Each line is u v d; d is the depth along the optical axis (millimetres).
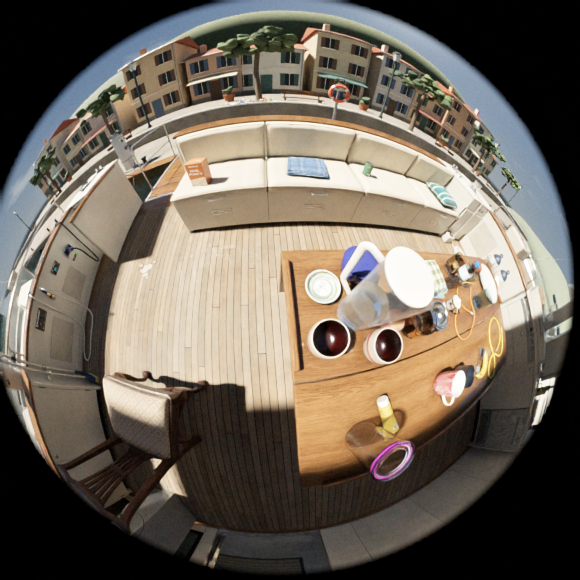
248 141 1025
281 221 1429
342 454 277
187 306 1158
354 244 1410
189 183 1054
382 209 1272
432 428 270
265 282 1247
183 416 832
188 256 1329
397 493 416
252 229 1444
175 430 513
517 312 441
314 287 450
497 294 460
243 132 934
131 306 1131
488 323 400
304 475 252
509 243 656
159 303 1157
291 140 1047
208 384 949
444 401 277
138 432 404
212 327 1106
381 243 1433
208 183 1027
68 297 800
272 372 1003
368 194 1109
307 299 445
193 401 889
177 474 575
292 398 935
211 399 908
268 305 1179
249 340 1082
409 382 349
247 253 1343
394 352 338
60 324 642
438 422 274
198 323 1112
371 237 1455
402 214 1304
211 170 1124
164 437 438
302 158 1121
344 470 252
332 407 336
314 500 532
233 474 657
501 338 357
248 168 1114
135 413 448
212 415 861
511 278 685
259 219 1376
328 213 1348
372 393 346
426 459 560
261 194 1130
